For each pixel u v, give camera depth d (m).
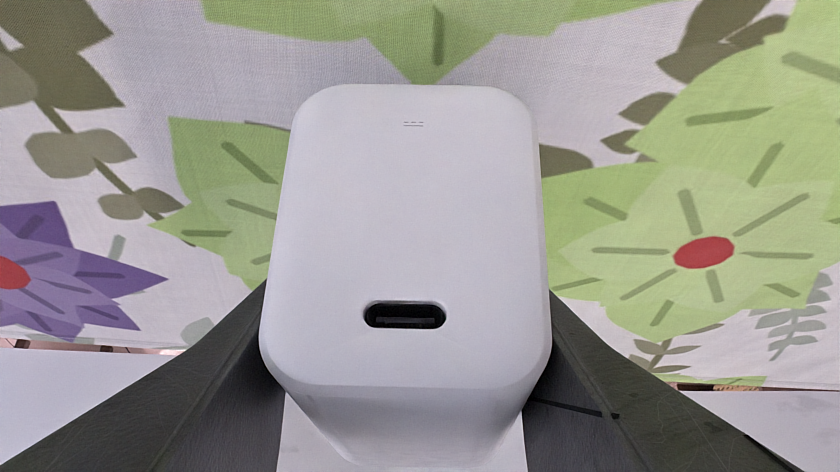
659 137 0.178
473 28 0.150
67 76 0.164
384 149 0.095
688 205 0.203
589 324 0.272
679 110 0.169
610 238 0.219
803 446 0.313
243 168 0.193
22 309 0.274
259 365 0.087
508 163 0.094
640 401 0.069
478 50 0.155
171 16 0.148
